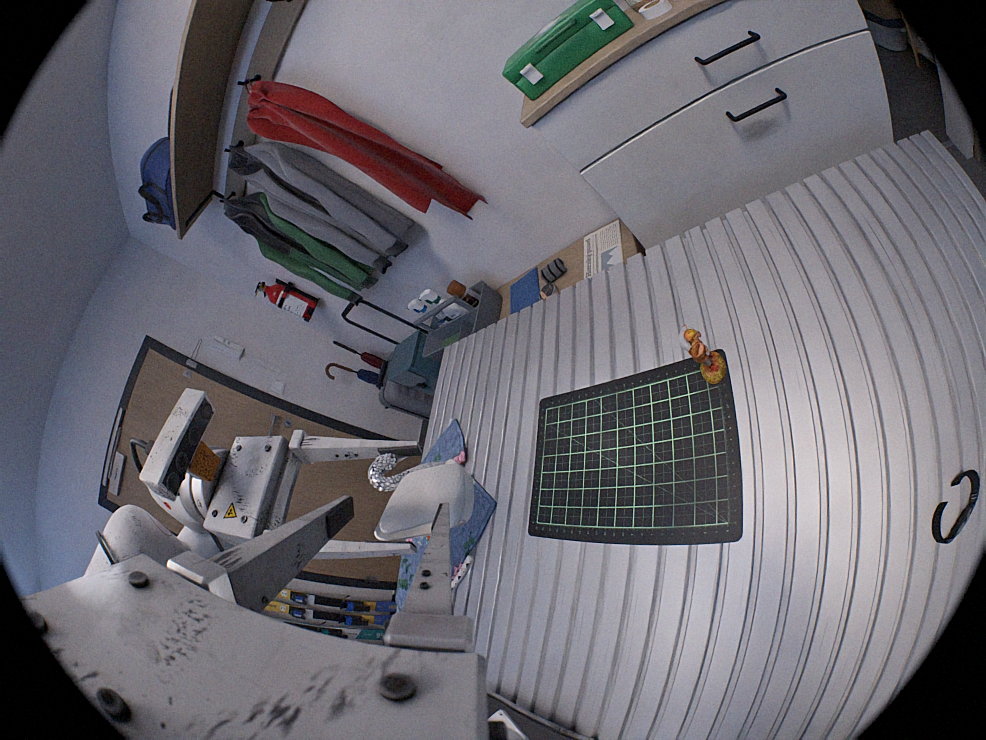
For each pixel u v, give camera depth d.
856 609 0.081
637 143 0.501
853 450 0.166
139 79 0.361
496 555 0.457
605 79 0.404
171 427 0.159
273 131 0.659
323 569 1.498
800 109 0.299
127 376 1.031
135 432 0.993
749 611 0.179
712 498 0.266
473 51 0.568
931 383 0.094
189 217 0.849
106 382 0.914
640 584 0.280
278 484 0.208
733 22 0.225
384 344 2.021
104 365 0.919
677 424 0.335
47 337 0.495
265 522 0.182
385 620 1.368
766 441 0.245
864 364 0.179
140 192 0.566
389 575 1.747
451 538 0.533
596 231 1.021
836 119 0.263
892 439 0.125
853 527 0.134
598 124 0.486
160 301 1.260
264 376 1.660
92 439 0.763
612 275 0.514
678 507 0.291
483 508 0.521
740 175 0.486
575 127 0.501
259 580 0.070
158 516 0.948
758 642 0.145
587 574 0.335
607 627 0.276
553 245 1.141
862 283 0.193
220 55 0.410
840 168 0.214
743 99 0.345
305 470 1.656
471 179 0.931
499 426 0.586
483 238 1.155
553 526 0.405
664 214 0.634
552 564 0.379
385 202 1.036
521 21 0.486
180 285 1.372
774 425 0.244
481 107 0.712
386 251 1.025
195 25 0.231
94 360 0.866
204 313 1.467
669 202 0.602
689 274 0.395
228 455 0.217
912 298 0.126
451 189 0.967
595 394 0.449
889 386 0.142
